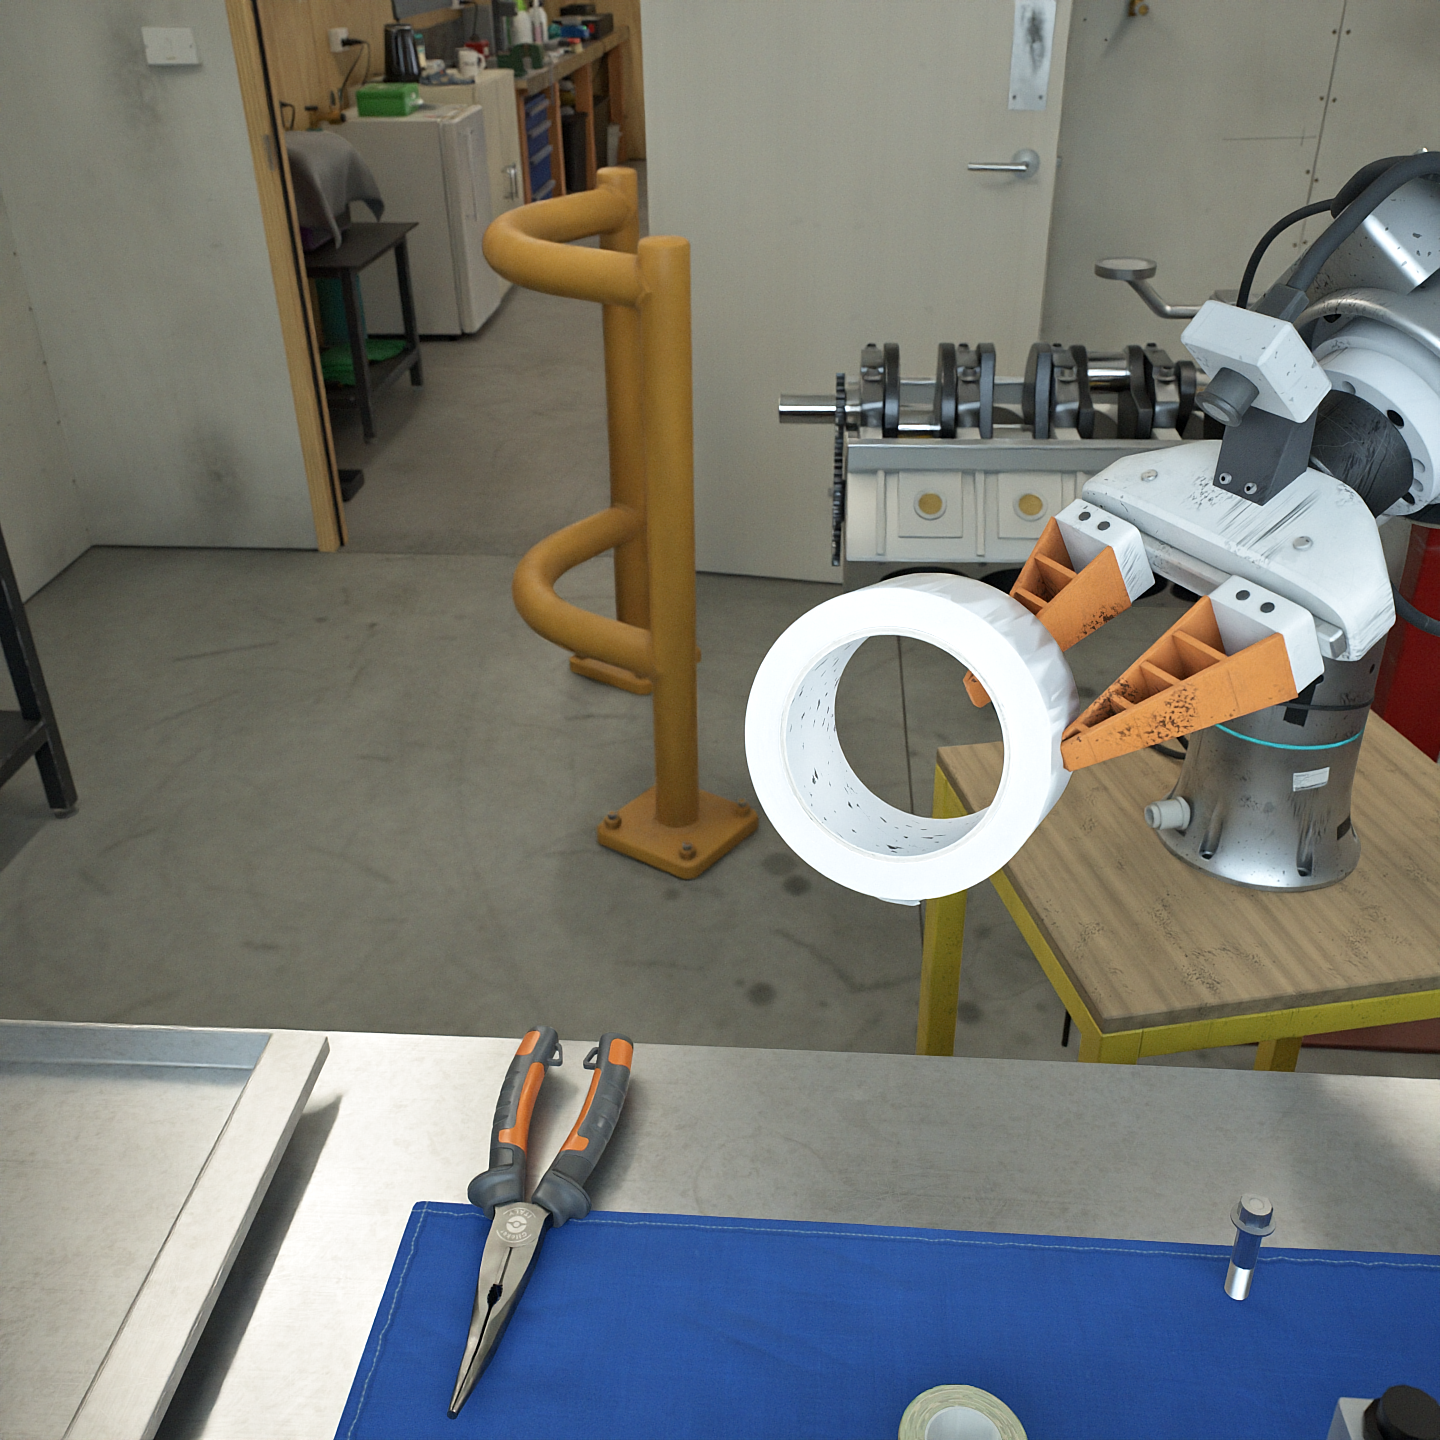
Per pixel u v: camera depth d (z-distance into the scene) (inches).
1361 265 19.07
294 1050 31.24
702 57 122.78
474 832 105.66
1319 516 18.48
